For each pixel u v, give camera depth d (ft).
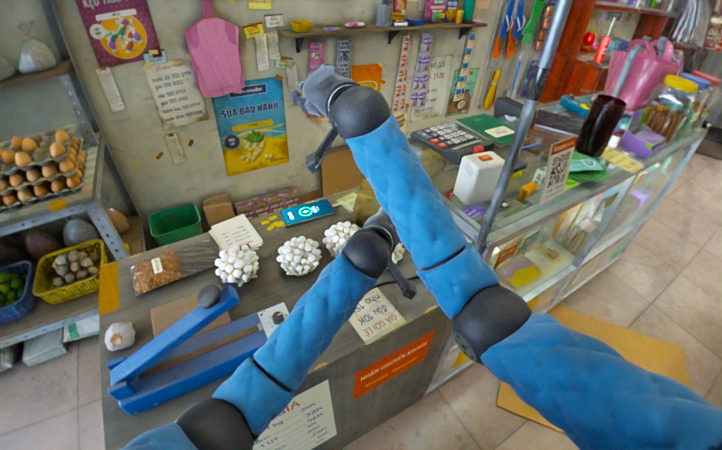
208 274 2.589
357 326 2.298
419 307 2.442
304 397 2.233
